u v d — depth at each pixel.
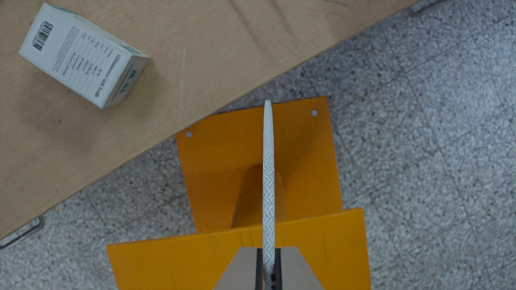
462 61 1.265
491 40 1.245
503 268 1.388
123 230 1.431
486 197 1.343
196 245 0.500
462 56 1.262
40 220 0.599
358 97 1.307
